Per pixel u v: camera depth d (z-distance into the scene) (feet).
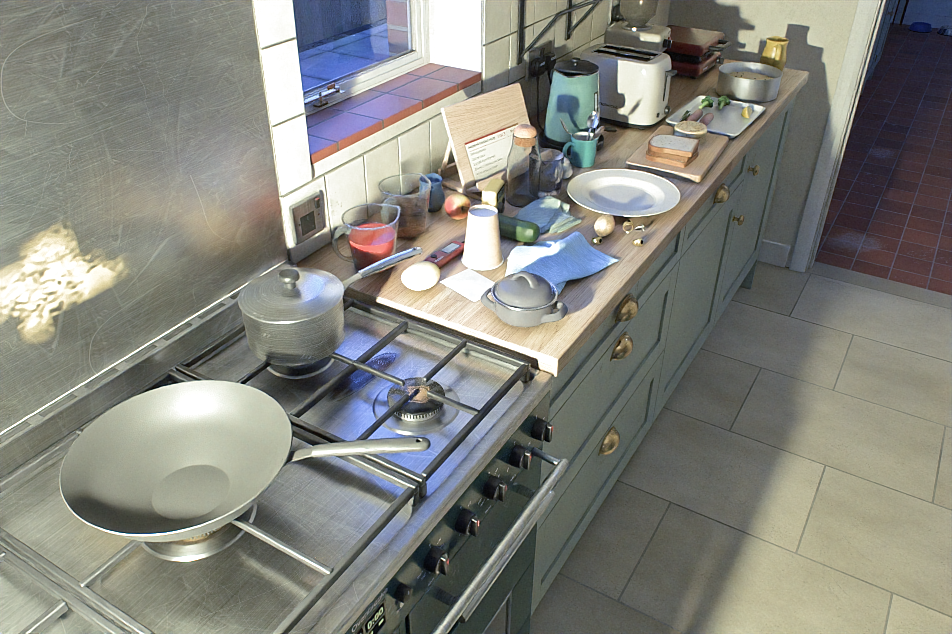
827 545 7.177
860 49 9.567
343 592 3.369
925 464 8.050
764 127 7.866
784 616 6.556
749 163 8.174
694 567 6.968
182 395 3.892
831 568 6.971
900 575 6.903
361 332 4.993
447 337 4.751
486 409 4.181
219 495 3.629
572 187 6.333
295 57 4.850
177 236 4.491
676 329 7.595
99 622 3.099
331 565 3.487
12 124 3.507
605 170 6.612
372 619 3.454
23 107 3.526
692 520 7.419
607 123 7.779
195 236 4.606
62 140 3.730
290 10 4.701
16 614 3.274
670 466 8.014
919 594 6.740
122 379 4.342
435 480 3.920
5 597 3.343
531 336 4.722
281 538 3.612
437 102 6.410
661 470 7.966
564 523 6.128
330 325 4.450
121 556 3.370
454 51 6.890
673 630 6.442
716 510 7.524
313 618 3.262
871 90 18.233
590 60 7.583
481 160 6.397
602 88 7.624
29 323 3.859
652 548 7.142
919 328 10.102
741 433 8.431
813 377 9.246
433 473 3.836
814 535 7.273
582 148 6.740
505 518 4.651
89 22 3.675
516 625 5.525
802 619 6.532
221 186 4.666
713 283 8.544
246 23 4.471
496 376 4.621
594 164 6.917
